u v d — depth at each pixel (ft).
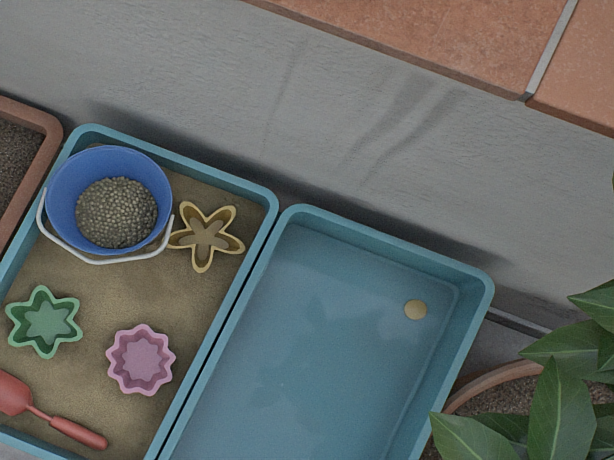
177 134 3.913
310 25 2.097
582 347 1.729
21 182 4.364
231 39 2.512
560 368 1.739
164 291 3.986
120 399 3.907
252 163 3.903
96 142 4.075
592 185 2.540
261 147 3.569
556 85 2.022
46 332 3.939
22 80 4.052
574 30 2.041
